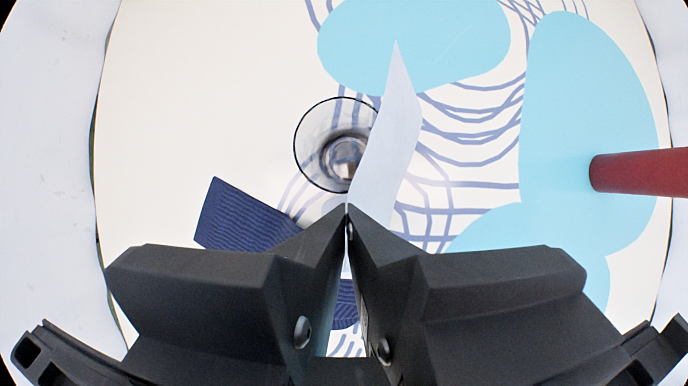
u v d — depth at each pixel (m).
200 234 0.253
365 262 0.060
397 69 0.143
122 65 0.250
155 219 0.259
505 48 0.233
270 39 0.242
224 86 0.247
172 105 0.250
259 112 0.247
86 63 0.216
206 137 0.251
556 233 0.243
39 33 0.118
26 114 0.137
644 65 0.218
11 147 0.120
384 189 0.161
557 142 0.237
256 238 0.251
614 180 0.192
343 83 0.243
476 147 0.242
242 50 0.244
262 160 0.250
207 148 0.251
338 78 0.243
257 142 0.249
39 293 0.146
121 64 0.250
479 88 0.238
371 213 0.154
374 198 0.146
